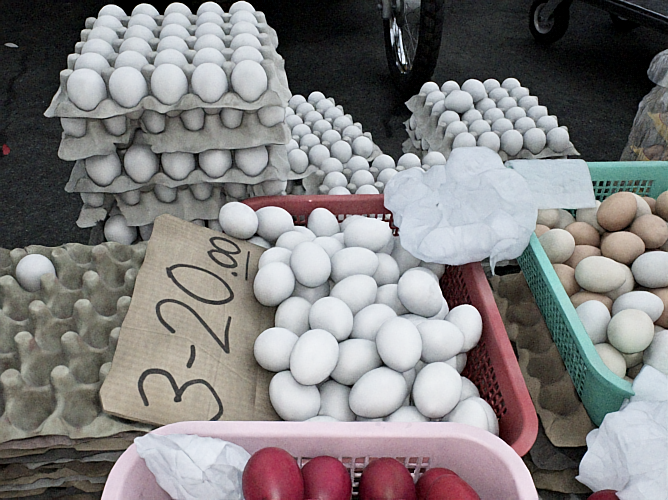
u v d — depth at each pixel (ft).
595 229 2.659
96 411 1.995
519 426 1.806
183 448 1.417
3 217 4.895
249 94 2.397
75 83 2.276
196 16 2.917
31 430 1.868
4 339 2.178
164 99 2.360
